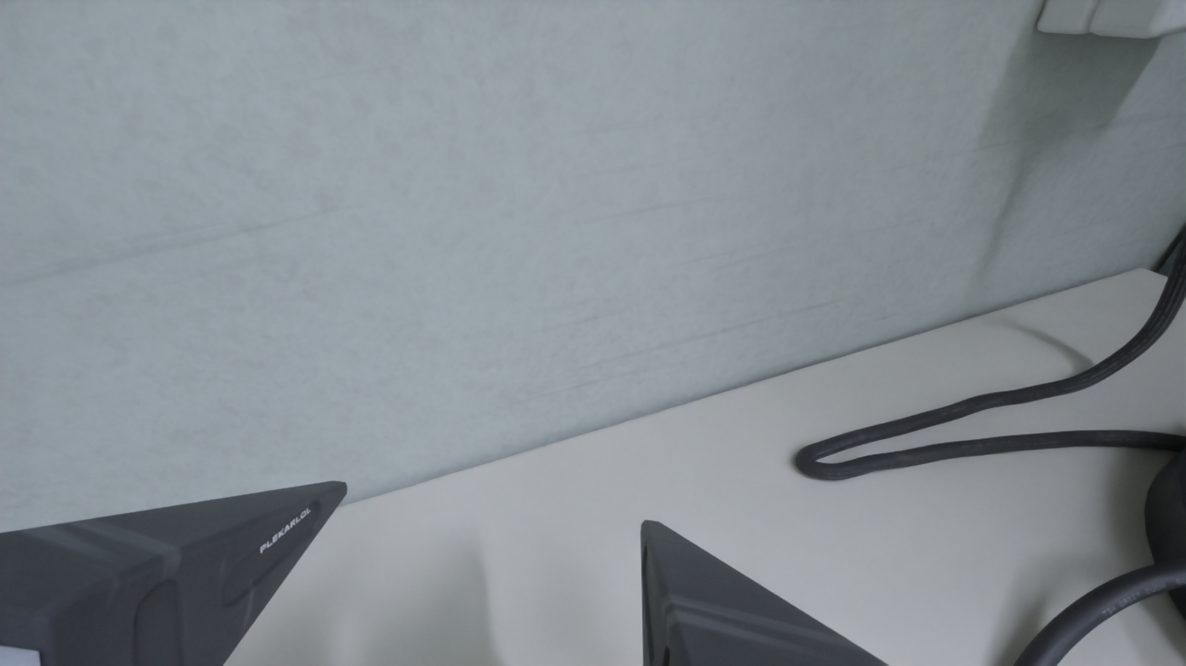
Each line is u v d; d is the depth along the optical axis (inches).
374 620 6.90
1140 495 7.35
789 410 9.32
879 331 10.69
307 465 8.06
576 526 7.78
